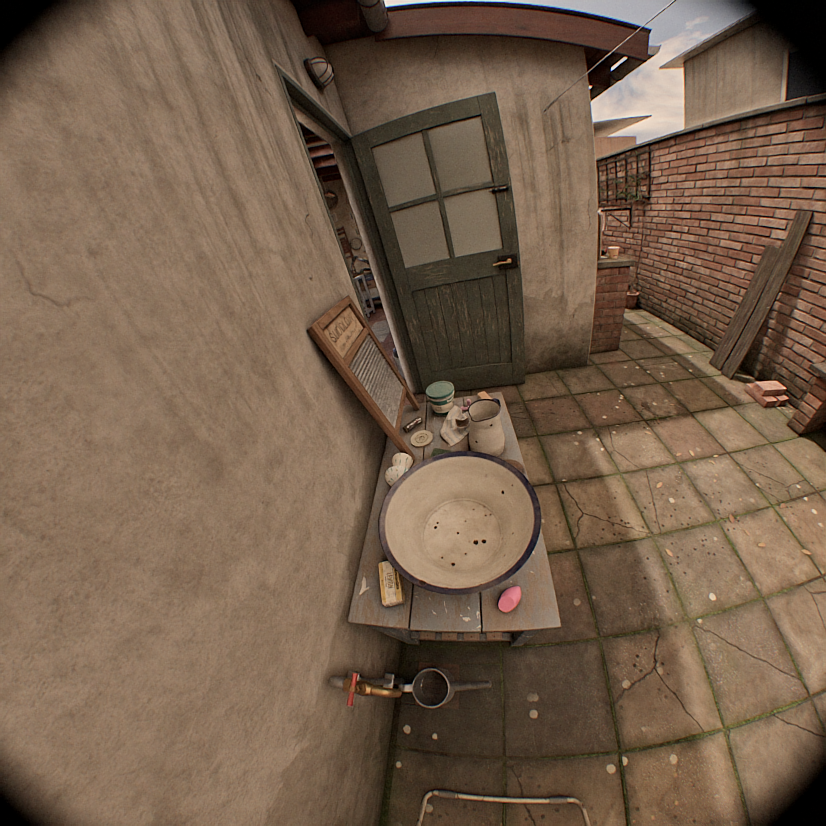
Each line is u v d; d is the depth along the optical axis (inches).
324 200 31.14
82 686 4.52
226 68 11.98
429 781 20.58
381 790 19.99
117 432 8.51
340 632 22.27
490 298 67.25
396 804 18.74
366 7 21.65
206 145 12.14
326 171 137.42
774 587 20.41
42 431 5.63
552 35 24.40
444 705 28.35
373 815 16.73
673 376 63.87
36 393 5.48
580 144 41.48
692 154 45.73
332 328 28.89
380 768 21.49
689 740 14.02
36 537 4.90
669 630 25.08
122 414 8.80
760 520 28.14
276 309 20.62
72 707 3.88
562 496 49.58
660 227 74.50
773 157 23.65
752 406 44.85
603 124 129.99
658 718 17.75
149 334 10.18
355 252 207.57
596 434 58.51
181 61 8.25
